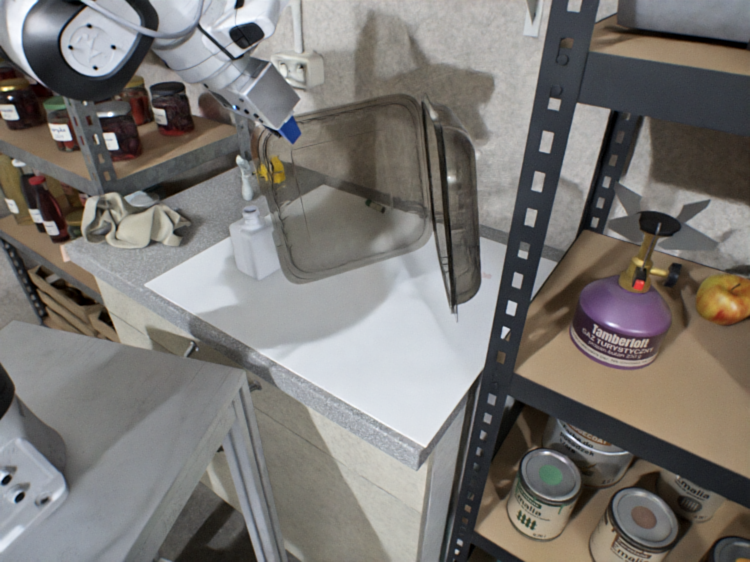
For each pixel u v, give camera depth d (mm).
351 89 1057
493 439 681
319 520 968
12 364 672
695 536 818
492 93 886
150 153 1140
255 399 860
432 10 874
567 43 413
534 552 800
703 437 527
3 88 1197
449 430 676
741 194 738
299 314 791
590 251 820
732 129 358
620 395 574
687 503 818
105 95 437
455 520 843
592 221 895
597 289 611
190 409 615
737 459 505
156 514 512
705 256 811
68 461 554
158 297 827
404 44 936
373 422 628
